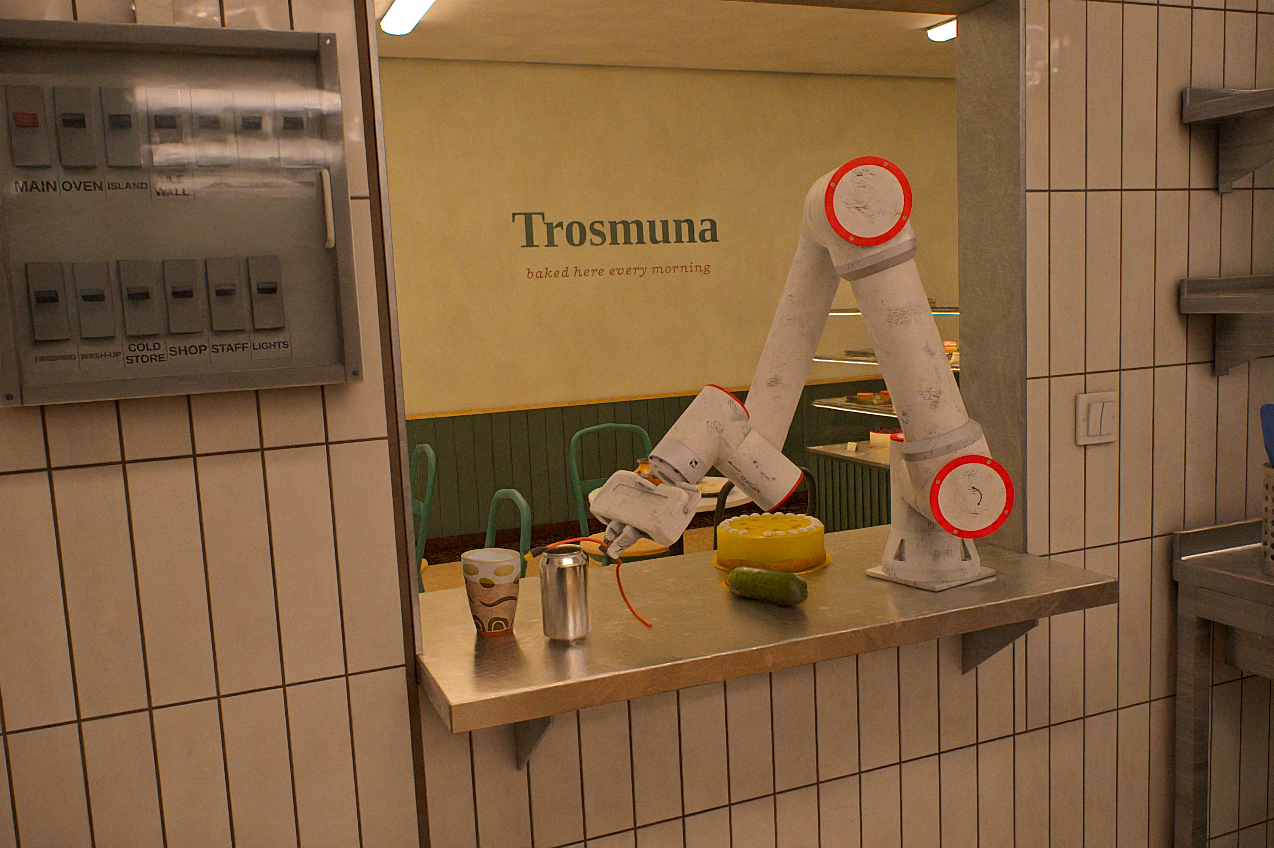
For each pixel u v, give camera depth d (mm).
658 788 1602
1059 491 1842
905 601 1575
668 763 1604
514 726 1505
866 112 7103
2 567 1246
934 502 1492
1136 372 1882
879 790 1758
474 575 1490
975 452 1494
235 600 1347
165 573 1313
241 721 1364
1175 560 1925
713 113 6688
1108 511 1889
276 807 1392
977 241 1849
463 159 6129
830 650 1454
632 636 1474
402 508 1417
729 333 6878
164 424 1297
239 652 1355
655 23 5456
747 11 5308
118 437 1280
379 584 1414
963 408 1512
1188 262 1905
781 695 1668
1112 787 1958
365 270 1369
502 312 6302
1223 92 1866
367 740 1428
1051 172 1769
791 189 6947
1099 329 1841
